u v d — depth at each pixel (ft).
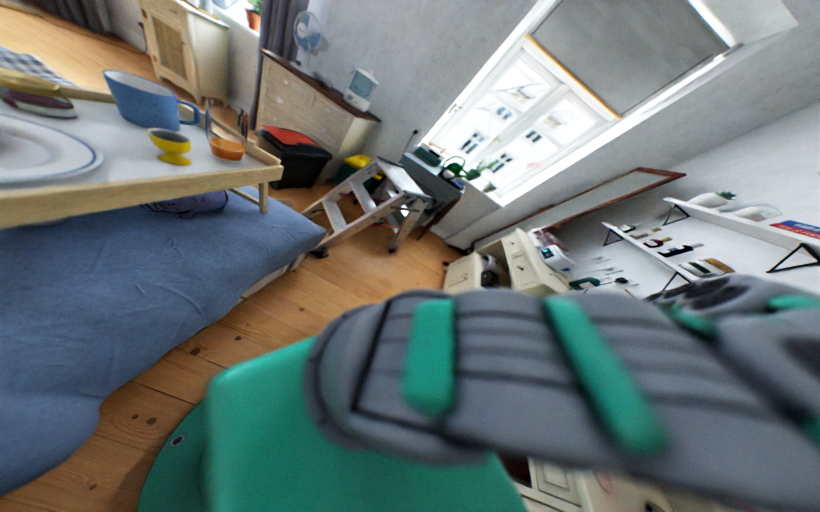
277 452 0.512
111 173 0.961
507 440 0.299
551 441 0.286
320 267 3.946
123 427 1.735
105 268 1.206
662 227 3.520
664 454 0.266
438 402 0.385
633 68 4.047
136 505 1.541
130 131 1.199
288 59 4.688
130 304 1.197
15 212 0.705
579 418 0.310
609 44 3.929
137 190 0.949
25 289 1.008
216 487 0.444
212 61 5.148
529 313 0.481
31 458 0.890
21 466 0.869
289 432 0.546
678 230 3.290
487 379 0.373
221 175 1.249
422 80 4.599
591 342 0.385
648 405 0.305
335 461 0.553
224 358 2.355
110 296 1.158
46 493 1.416
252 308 2.858
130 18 5.613
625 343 0.377
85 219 1.305
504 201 6.346
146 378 1.974
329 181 6.436
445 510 0.598
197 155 1.338
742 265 2.444
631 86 4.213
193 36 4.556
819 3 2.793
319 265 3.967
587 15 3.776
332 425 0.597
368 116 4.783
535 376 0.359
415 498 0.583
